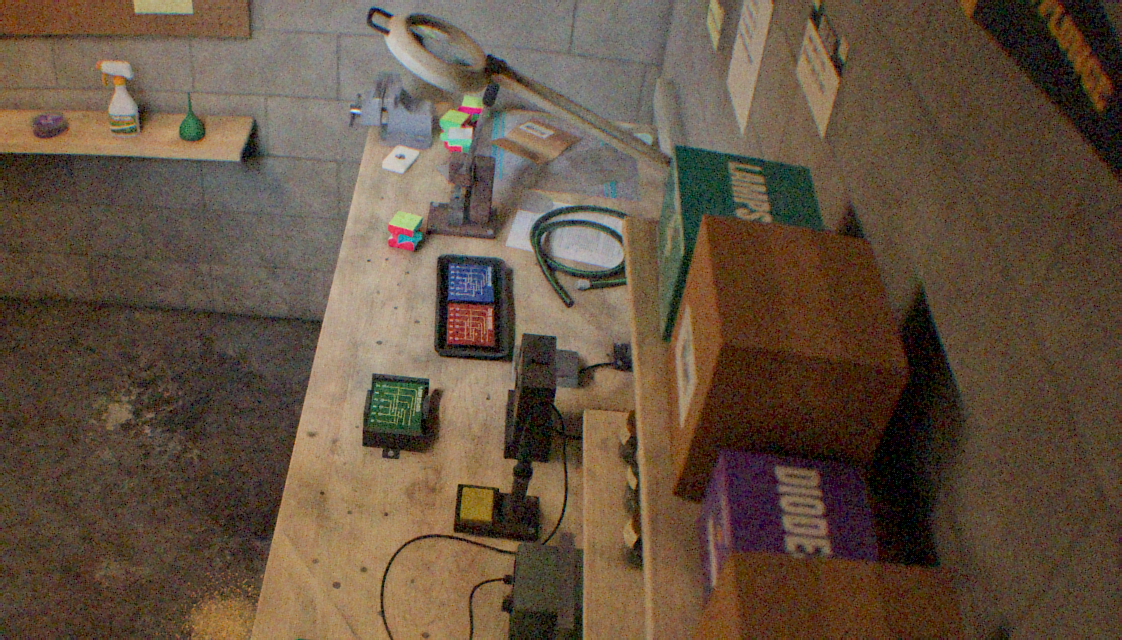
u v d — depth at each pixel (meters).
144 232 3.378
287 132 3.050
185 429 3.245
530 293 2.258
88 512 3.033
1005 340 0.839
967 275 0.921
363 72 2.877
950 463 0.938
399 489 1.903
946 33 0.961
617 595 1.428
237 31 2.801
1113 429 0.660
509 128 2.691
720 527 0.956
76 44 2.898
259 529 3.002
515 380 1.985
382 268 2.305
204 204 3.273
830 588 0.792
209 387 3.362
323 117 2.999
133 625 2.791
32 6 2.792
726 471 0.964
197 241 3.381
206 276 3.482
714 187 1.214
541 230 2.357
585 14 2.657
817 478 0.960
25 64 2.959
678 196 1.204
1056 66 0.738
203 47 2.871
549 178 2.541
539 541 1.832
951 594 0.787
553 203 2.478
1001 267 0.850
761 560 0.809
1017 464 0.805
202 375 3.397
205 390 3.353
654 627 0.974
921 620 0.772
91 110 3.060
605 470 1.572
